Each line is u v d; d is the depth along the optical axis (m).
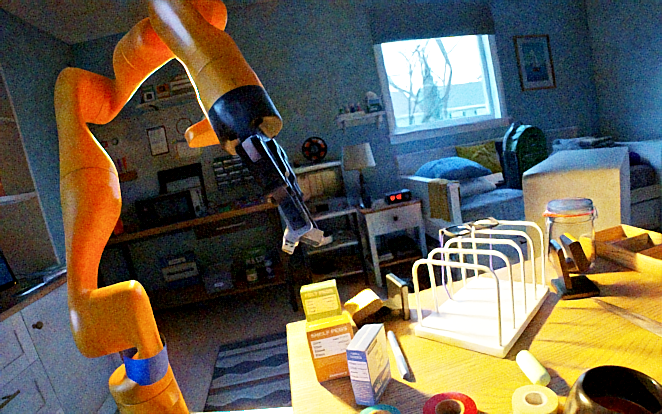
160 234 2.402
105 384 1.622
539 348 0.535
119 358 1.809
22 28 2.069
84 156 0.504
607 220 1.206
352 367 0.489
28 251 1.632
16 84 1.939
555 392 0.435
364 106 3.117
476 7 3.063
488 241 0.637
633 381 0.363
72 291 0.431
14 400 1.086
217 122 0.384
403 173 3.197
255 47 2.886
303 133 3.076
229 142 0.386
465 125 3.277
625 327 0.524
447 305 0.713
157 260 3.058
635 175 2.545
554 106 3.408
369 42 3.024
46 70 2.257
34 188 1.588
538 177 1.363
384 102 3.123
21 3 1.924
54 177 2.193
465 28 3.087
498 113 3.352
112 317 0.427
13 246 1.615
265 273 2.952
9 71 1.898
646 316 0.536
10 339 1.126
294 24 2.900
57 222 2.147
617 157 1.390
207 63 0.387
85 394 1.450
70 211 0.470
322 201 2.736
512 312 0.574
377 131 3.172
